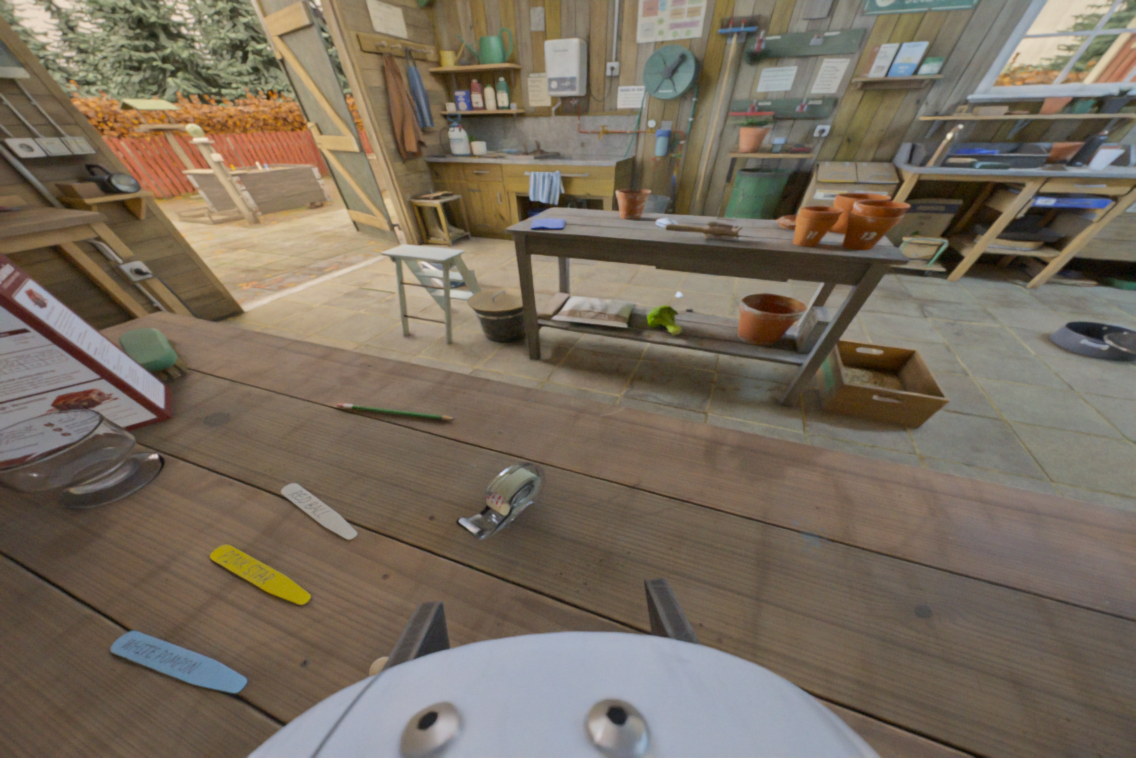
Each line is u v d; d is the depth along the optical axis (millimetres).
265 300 2604
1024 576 340
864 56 2449
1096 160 2153
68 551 372
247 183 4751
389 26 2762
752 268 1235
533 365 1886
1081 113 2237
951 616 313
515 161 3163
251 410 549
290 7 2520
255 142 7597
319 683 282
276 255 3480
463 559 360
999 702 268
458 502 413
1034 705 266
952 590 330
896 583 336
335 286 2818
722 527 384
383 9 2687
